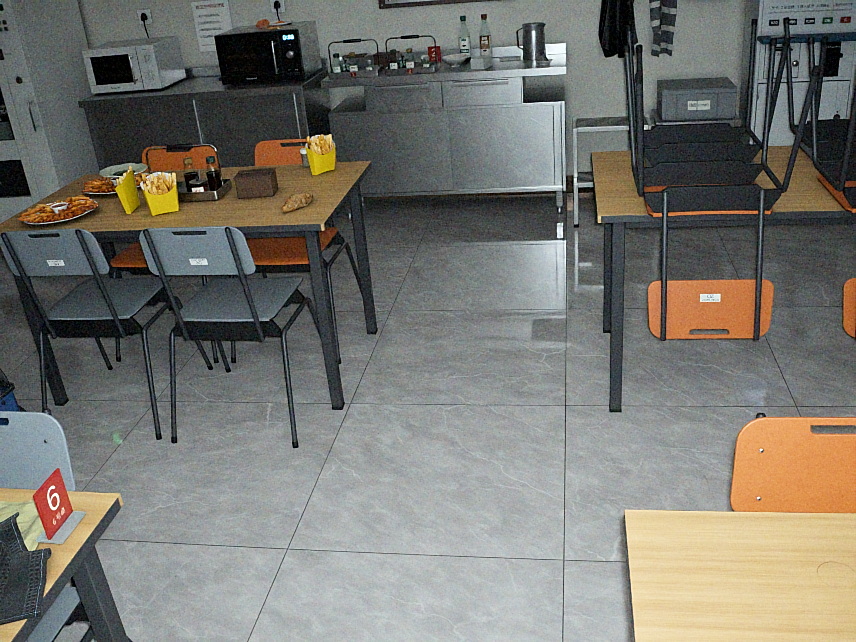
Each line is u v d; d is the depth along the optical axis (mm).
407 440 2873
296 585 2279
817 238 4189
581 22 4715
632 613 1125
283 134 4754
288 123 4720
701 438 2735
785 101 4396
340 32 4942
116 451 2957
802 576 1154
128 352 3671
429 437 2879
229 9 4975
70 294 3148
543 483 2596
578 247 4340
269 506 2605
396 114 4682
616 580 2195
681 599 1138
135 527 2561
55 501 1369
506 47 4822
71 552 1333
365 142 4782
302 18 4937
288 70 4630
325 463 2790
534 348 3392
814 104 2610
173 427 2962
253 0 4931
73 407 3268
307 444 2902
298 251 3362
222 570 2356
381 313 3815
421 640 2068
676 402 2943
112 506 1440
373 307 3586
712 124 3104
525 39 4644
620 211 2577
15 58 4569
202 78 5113
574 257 4223
